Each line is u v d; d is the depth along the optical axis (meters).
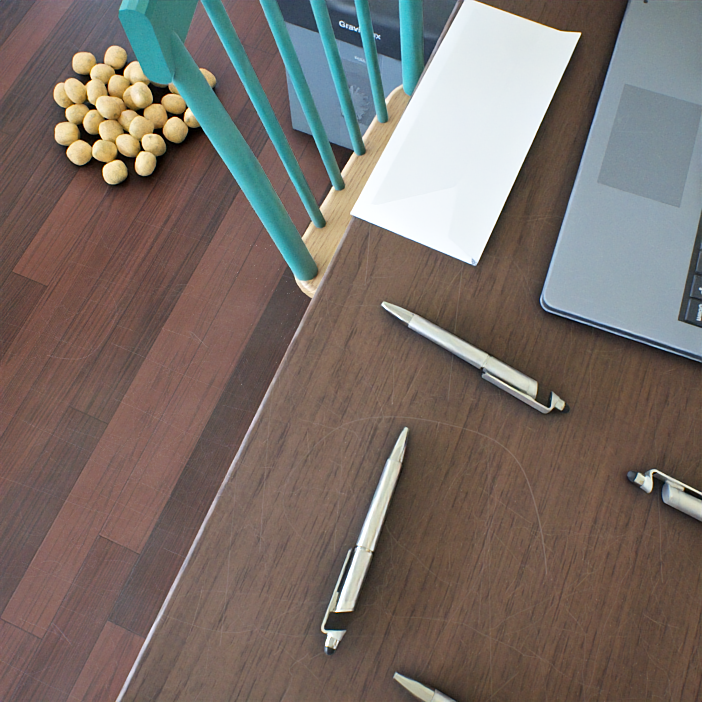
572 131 0.539
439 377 0.470
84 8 1.537
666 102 0.534
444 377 0.470
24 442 1.199
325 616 0.406
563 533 0.434
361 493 0.443
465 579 0.425
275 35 0.644
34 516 1.156
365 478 0.446
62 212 1.358
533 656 0.410
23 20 1.525
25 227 1.346
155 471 1.182
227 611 0.418
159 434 1.205
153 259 1.322
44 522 1.153
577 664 0.408
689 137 0.522
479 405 0.463
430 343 0.478
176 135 1.384
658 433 0.457
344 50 1.152
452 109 0.540
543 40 0.563
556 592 0.422
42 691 1.065
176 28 0.482
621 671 0.407
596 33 0.573
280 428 0.457
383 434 0.456
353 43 1.120
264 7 0.616
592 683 0.405
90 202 1.366
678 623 0.416
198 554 0.430
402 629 0.415
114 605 1.108
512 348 0.477
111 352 1.257
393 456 0.440
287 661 0.409
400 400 0.464
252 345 1.262
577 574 0.426
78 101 1.392
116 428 1.208
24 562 1.131
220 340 1.265
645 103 0.533
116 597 1.112
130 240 1.336
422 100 0.545
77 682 1.070
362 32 0.772
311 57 1.203
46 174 1.388
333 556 0.429
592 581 0.424
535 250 0.503
